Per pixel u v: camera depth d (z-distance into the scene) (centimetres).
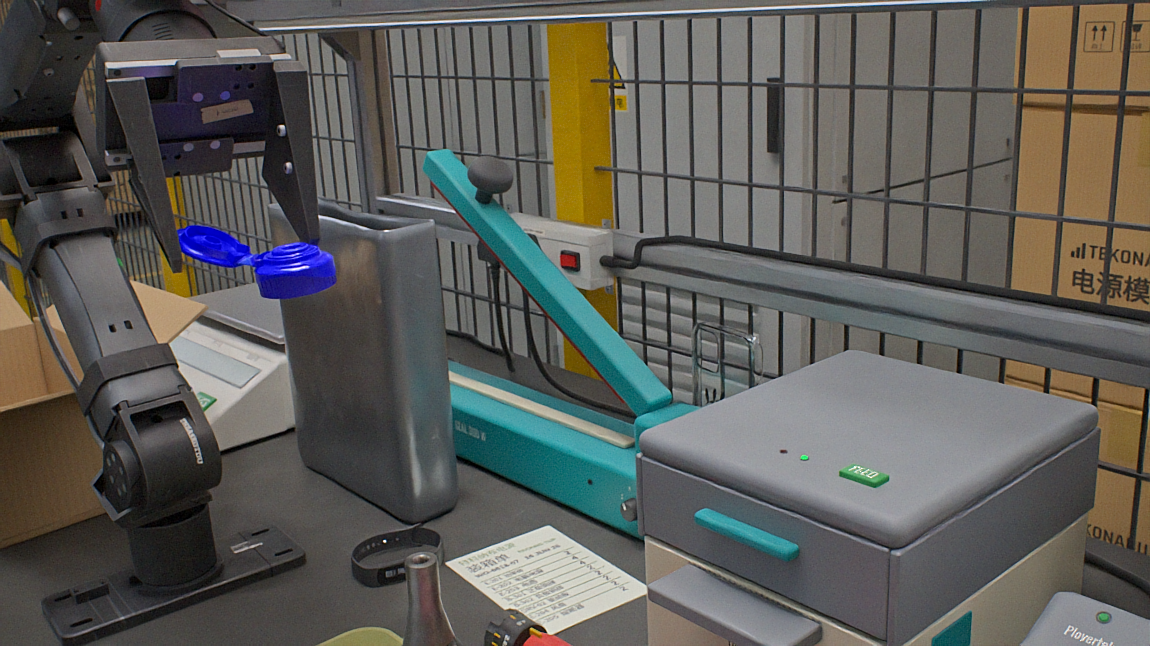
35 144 85.4
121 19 62.2
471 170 97.9
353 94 145.8
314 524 95.1
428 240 89.1
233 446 111.9
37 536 95.4
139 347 82.1
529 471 97.9
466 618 79.1
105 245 85.0
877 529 55.3
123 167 61.7
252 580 85.3
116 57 57.2
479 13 85.9
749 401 71.8
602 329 92.3
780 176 107.4
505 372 132.7
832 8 87.4
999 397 70.3
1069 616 58.4
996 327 84.0
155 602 81.4
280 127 60.7
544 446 95.3
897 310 90.4
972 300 84.4
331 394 99.3
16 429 92.5
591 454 91.4
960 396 70.8
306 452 105.8
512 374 131.8
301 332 101.3
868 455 62.5
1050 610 59.3
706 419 69.1
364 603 81.8
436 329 91.1
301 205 61.0
